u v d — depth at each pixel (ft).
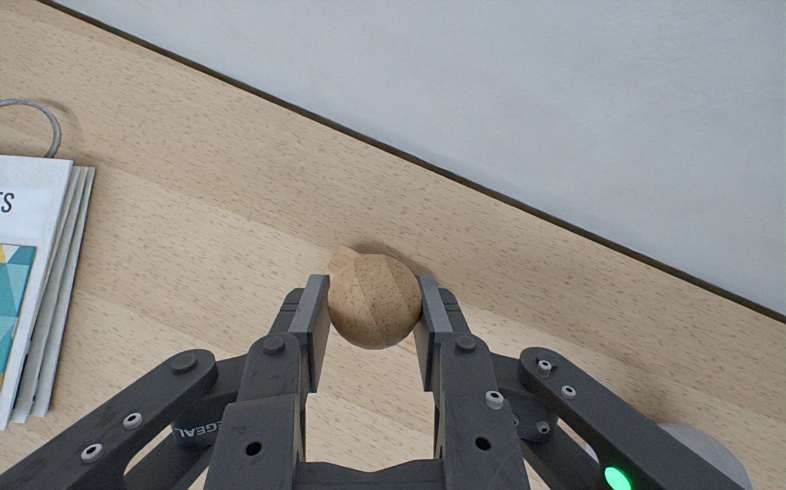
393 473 0.178
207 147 0.602
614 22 0.253
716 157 0.329
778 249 0.420
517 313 0.546
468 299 0.551
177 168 0.596
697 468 0.179
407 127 0.546
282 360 0.247
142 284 0.565
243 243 0.573
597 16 0.254
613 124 0.347
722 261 0.505
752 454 0.507
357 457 0.516
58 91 0.625
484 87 0.380
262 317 0.552
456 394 0.204
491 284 0.554
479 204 0.576
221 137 0.604
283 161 0.595
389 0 0.325
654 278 0.551
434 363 0.293
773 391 0.520
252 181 0.590
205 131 0.607
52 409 0.535
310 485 0.170
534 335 0.540
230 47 0.556
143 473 0.229
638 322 0.540
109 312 0.558
